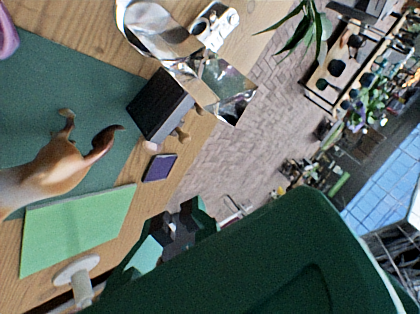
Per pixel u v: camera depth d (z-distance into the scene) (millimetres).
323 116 6605
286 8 473
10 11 177
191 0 293
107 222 438
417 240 8624
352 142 12212
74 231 380
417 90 11015
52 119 249
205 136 545
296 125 4477
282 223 85
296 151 6777
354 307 56
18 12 181
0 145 226
